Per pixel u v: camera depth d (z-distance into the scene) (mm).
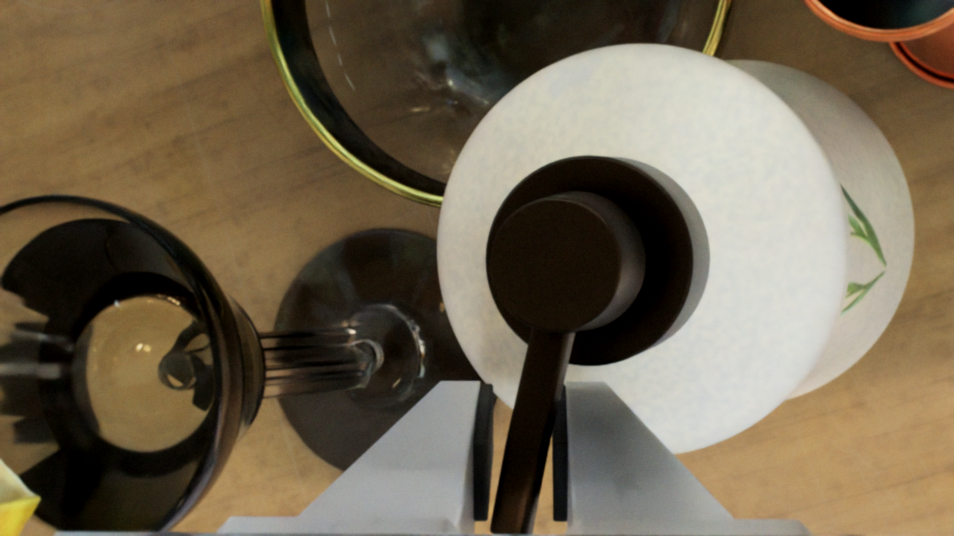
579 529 208
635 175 288
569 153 310
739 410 316
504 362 323
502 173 318
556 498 277
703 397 313
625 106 312
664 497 234
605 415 281
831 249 311
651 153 306
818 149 313
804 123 316
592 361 291
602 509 229
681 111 311
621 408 286
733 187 306
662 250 287
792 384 315
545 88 321
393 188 492
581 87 318
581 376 314
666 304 287
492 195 319
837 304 313
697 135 308
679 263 287
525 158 316
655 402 314
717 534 206
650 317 288
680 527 208
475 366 329
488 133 325
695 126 309
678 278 287
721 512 228
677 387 312
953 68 485
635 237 277
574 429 272
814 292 311
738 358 310
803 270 310
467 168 326
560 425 284
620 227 273
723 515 226
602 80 317
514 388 325
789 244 308
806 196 310
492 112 327
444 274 329
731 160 307
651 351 307
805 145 312
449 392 298
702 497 234
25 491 414
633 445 262
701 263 294
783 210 308
